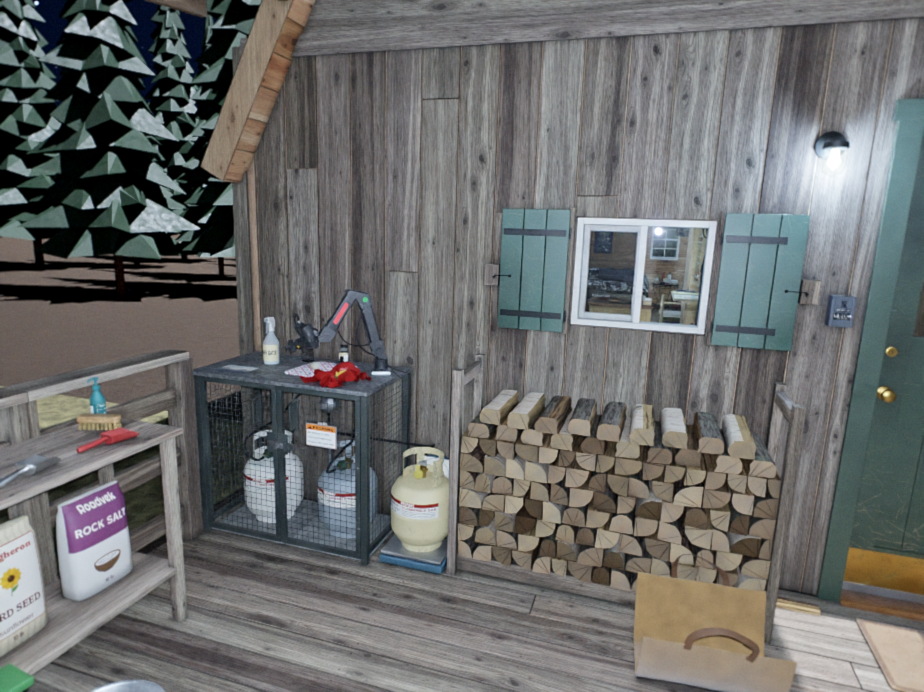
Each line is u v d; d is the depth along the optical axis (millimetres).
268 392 3389
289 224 3145
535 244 2719
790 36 2317
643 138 2545
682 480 2426
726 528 2327
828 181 2368
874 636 2396
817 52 2300
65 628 1953
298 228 3133
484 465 2590
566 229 2664
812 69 2315
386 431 2897
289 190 3108
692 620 2328
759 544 2290
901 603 2618
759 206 2460
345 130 2953
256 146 3112
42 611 1940
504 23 2614
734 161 2456
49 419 4685
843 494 2542
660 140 2526
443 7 2697
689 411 2696
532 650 2264
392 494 2802
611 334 2739
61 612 2031
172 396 2793
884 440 2552
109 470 2348
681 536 2386
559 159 2666
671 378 2691
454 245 2889
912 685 2137
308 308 3205
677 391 2693
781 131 2385
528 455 2525
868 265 2378
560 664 2195
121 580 2221
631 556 2490
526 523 2579
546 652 2256
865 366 2428
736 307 2509
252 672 2108
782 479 2238
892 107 2259
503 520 2611
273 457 2835
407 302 3020
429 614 2463
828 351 2479
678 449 2370
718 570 2321
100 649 2196
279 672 2112
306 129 3017
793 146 2381
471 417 3030
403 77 2815
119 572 2220
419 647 2260
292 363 3087
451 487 2652
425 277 2965
